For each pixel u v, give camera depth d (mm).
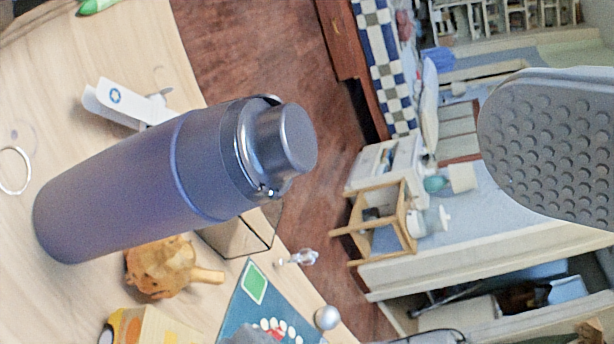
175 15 724
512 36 5985
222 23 1016
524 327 2946
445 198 2714
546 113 73
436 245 2273
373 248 2255
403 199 2178
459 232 2376
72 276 98
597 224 87
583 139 73
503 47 5937
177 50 243
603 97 66
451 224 2451
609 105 66
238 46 1147
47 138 85
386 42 2362
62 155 100
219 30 999
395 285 2242
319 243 1737
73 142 112
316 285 1579
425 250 2238
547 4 6336
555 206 88
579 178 81
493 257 2358
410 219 2105
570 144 76
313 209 1753
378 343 1939
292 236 1462
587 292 5208
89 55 122
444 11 5720
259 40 1327
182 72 254
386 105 2648
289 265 441
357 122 2811
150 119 179
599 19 5915
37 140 75
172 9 704
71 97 107
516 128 78
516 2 6070
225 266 296
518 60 5996
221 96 1026
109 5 131
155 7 199
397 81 2574
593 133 72
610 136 71
